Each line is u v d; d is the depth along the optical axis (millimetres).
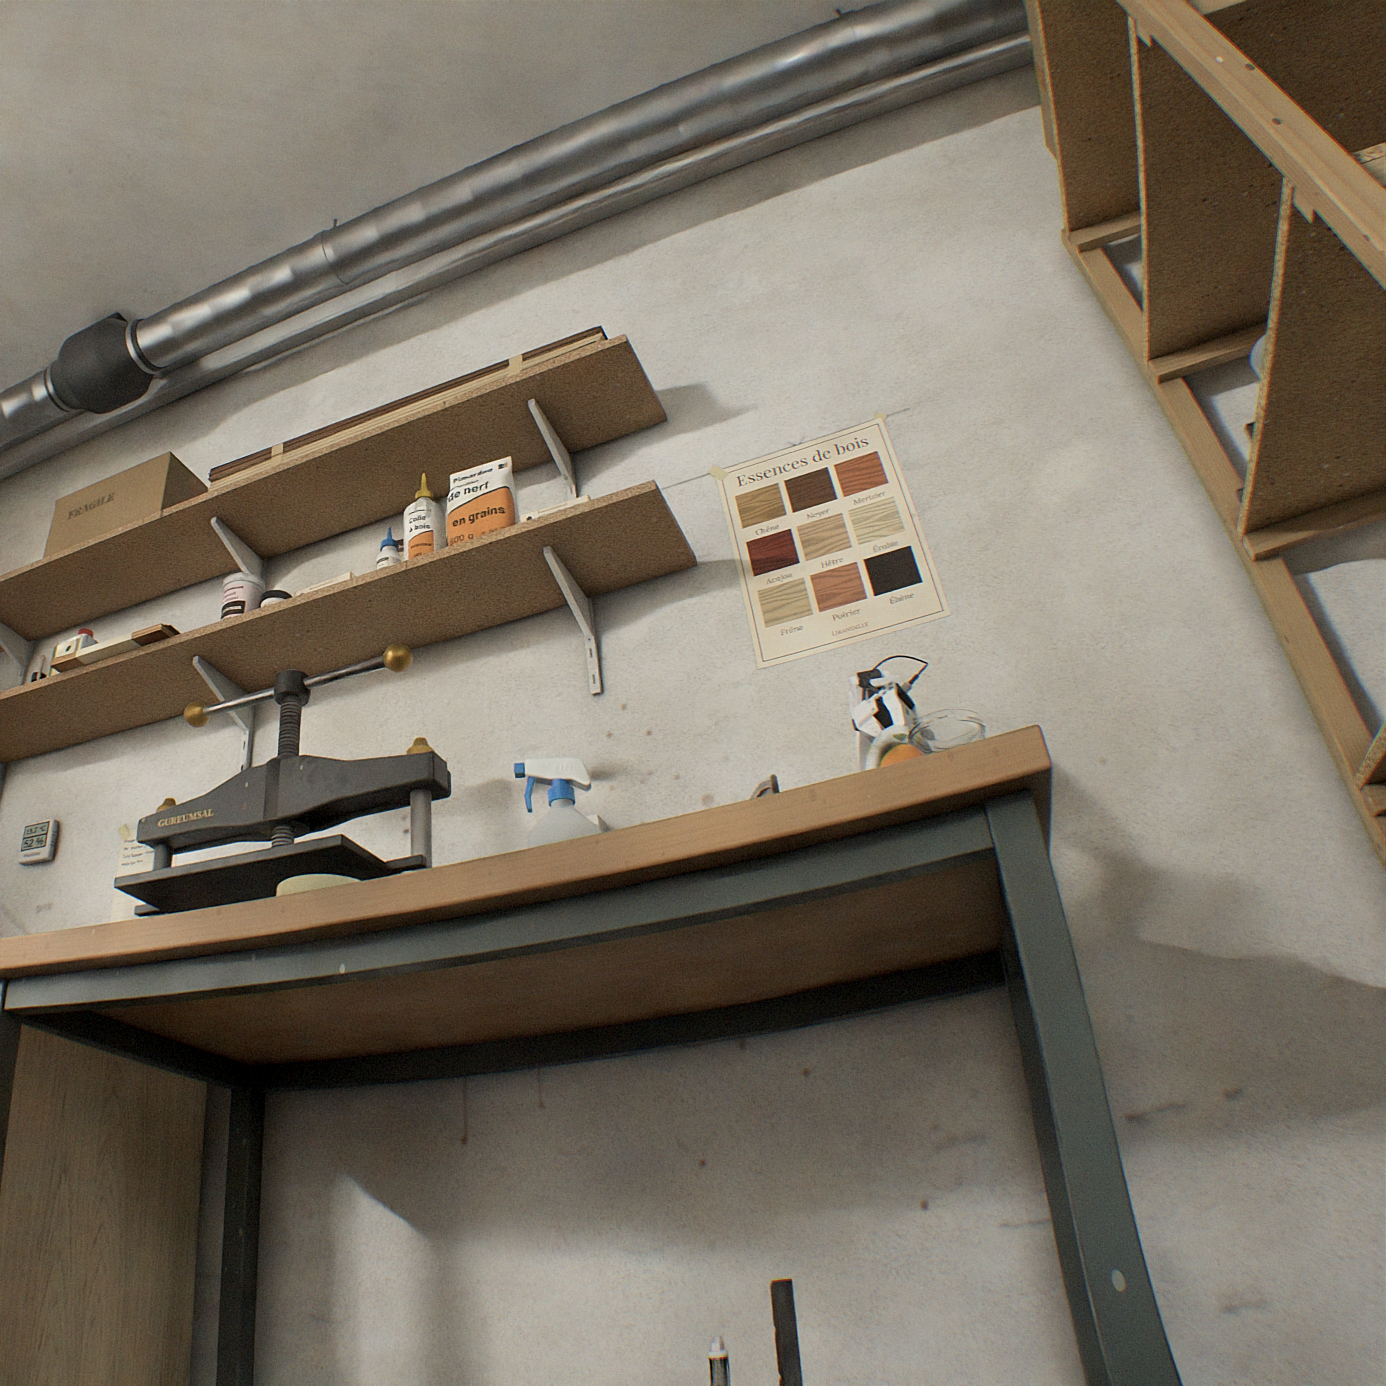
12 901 2155
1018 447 1580
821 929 1065
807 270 2002
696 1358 1126
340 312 2625
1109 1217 598
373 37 2117
